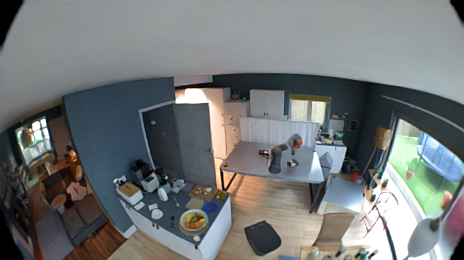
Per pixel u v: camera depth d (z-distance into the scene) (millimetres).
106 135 1709
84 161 1344
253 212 2734
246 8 215
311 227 2202
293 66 1459
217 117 4306
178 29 296
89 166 1418
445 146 580
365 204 2347
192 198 1941
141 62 644
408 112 1463
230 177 3888
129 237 1877
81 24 112
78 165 2655
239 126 3797
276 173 2481
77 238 1154
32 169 2110
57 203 1461
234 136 4214
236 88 4440
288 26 299
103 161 1655
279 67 1715
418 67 266
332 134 3734
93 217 1681
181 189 2104
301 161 2844
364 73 1121
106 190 1657
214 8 210
